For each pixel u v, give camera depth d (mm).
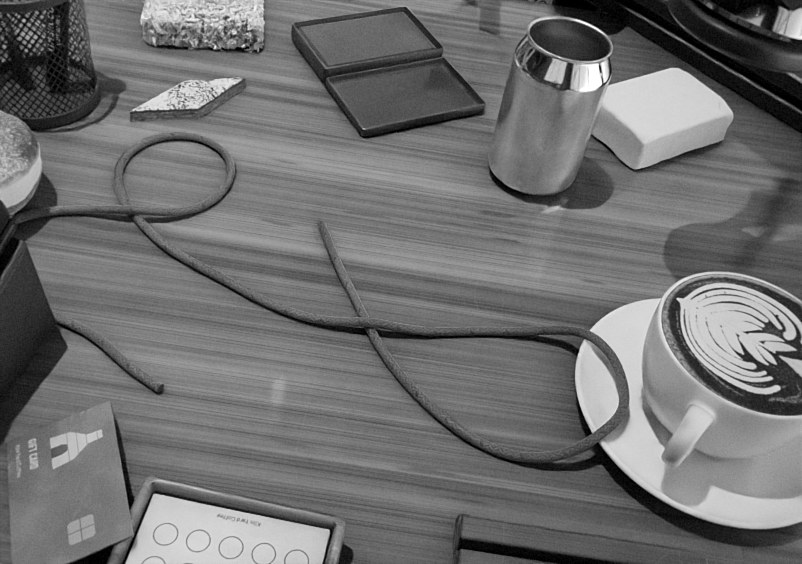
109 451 413
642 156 639
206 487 401
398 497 435
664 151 651
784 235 618
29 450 423
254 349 489
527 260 568
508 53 747
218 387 469
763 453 440
